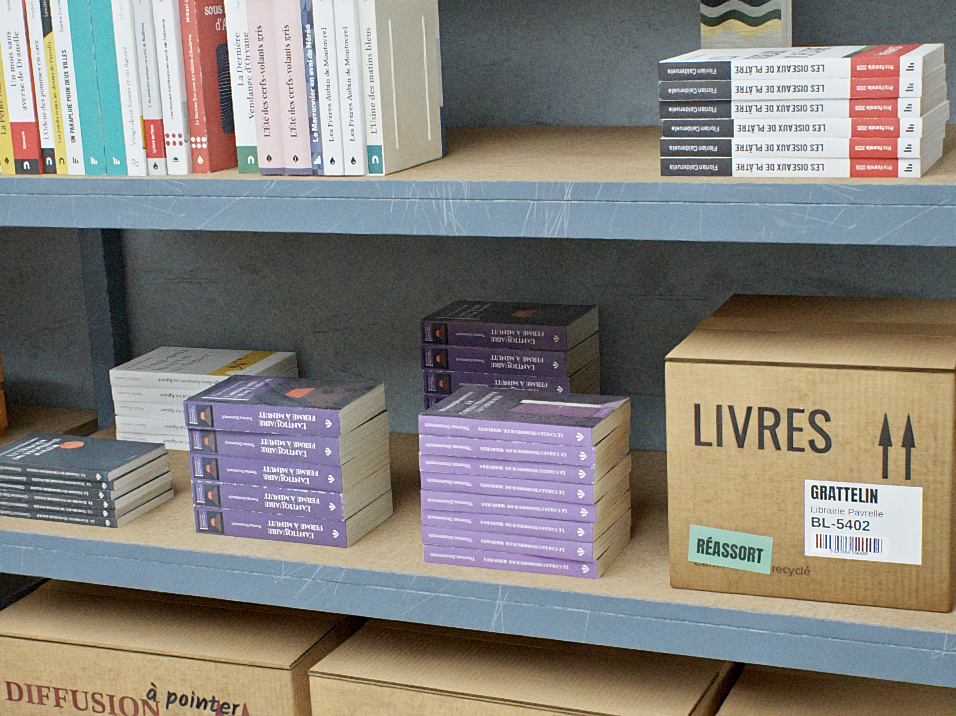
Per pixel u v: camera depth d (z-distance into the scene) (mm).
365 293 2063
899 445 1421
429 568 1611
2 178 1675
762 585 1496
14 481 1809
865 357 1440
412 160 1590
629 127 1854
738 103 1405
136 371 2044
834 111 1374
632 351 1943
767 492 1474
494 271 1988
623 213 1427
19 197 1673
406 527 1731
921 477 1421
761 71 1387
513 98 1926
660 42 1843
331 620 1835
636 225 1425
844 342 1498
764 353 1472
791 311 1633
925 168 1389
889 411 1417
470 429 1577
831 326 1561
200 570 1695
